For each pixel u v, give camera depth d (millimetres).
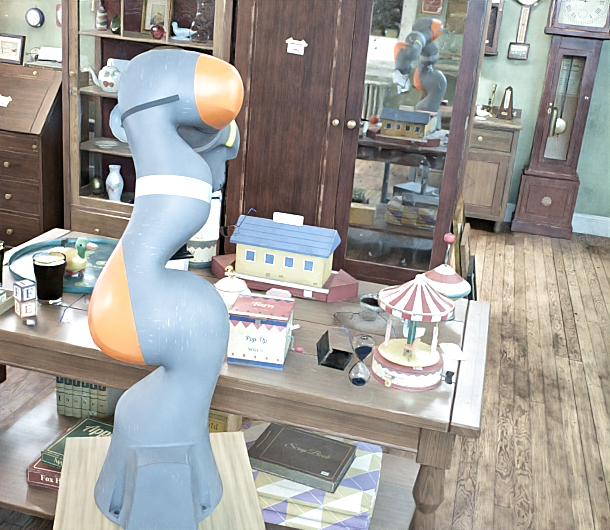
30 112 4142
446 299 1832
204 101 1391
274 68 3600
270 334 1836
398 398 1785
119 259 1332
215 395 1899
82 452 1593
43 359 1996
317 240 2284
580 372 3770
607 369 3830
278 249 2277
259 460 2213
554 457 3032
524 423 3259
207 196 1392
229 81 1406
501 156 5730
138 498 1338
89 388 2587
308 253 2257
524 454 3033
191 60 1390
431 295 1801
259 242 2292
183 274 1353
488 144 5728
